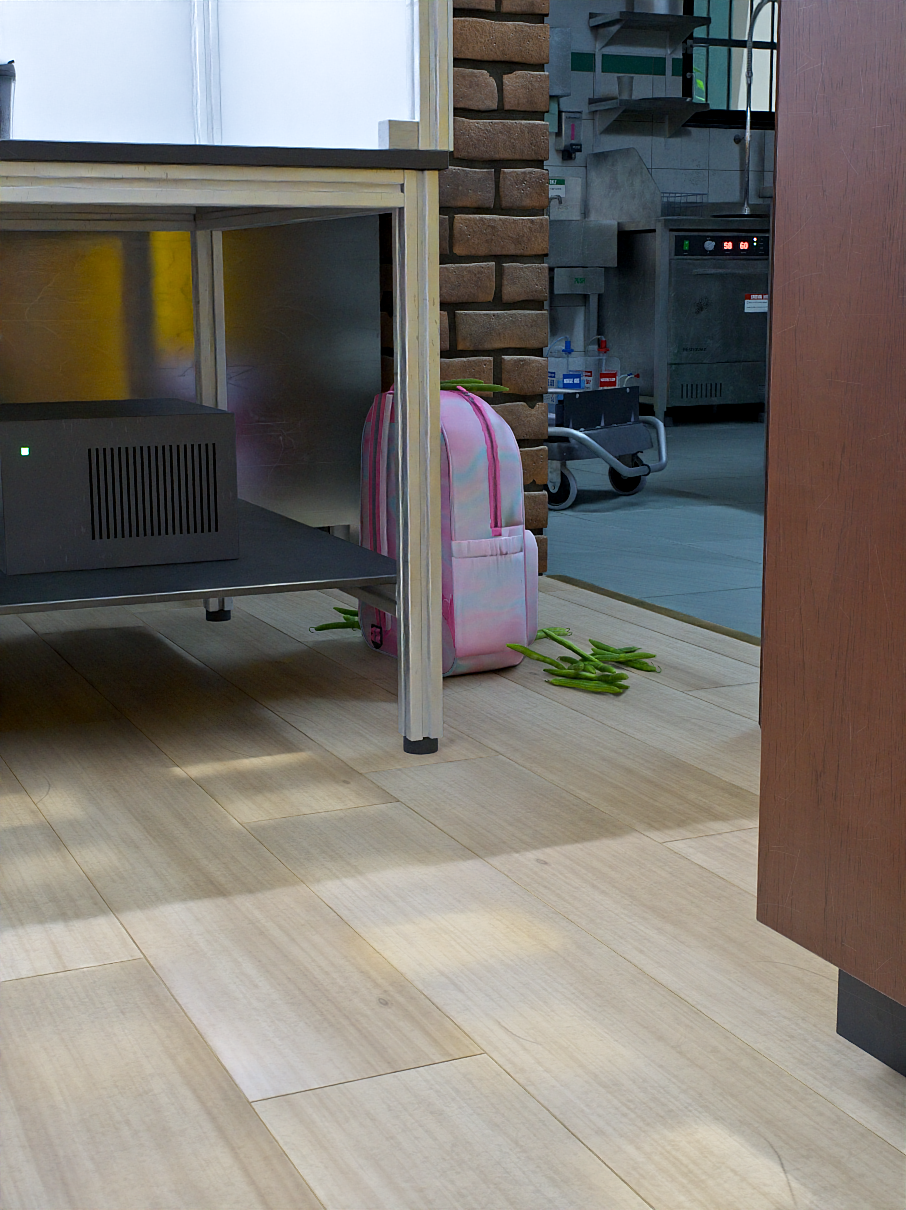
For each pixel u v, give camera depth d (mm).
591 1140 1239
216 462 2342
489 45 3367
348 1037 1410
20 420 2229
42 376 3198
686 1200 1157
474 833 1931
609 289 7578
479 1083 1328
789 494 1288
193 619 3173
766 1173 1192
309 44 2560
